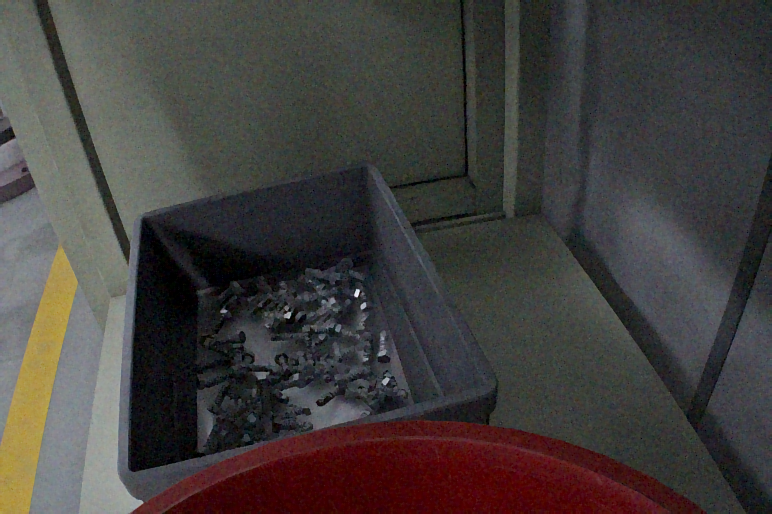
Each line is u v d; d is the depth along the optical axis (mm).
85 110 796
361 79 848
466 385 479
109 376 653
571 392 572
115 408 618
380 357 603
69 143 618
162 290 675
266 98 841
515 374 596
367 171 669
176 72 790
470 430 237
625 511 213
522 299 673
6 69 689
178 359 645
